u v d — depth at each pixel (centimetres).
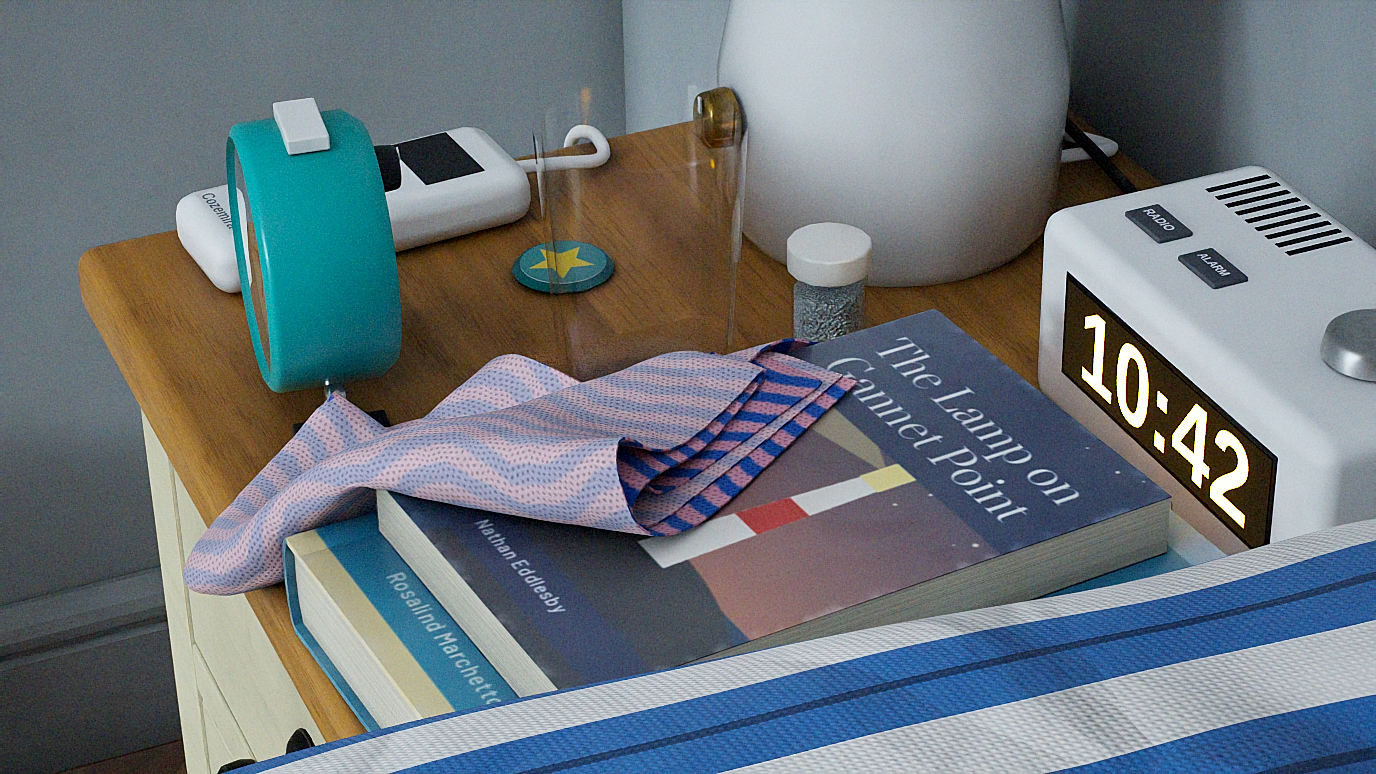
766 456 92.8
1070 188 119.3
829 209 111.3
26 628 177.1
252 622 108.8
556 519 89.1
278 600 97.1
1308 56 110.8
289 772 49.9
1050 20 111.1
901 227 111.0
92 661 179.8
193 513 114.6
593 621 86.0
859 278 105.5
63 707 180.5
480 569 88.2
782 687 50.3
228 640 113.8
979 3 108.0
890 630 52.7
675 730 49.1
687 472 91.8
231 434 105.1
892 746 47.9
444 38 171.4
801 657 51.7
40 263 167.8
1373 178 108.7
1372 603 51.7
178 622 122.3
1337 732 47.8
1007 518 90.0
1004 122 110.0
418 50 171.1
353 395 107.1
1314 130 111.5
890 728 48.4
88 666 179.9
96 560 178.3
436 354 109.4
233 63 166.9
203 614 117.4
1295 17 111.0
